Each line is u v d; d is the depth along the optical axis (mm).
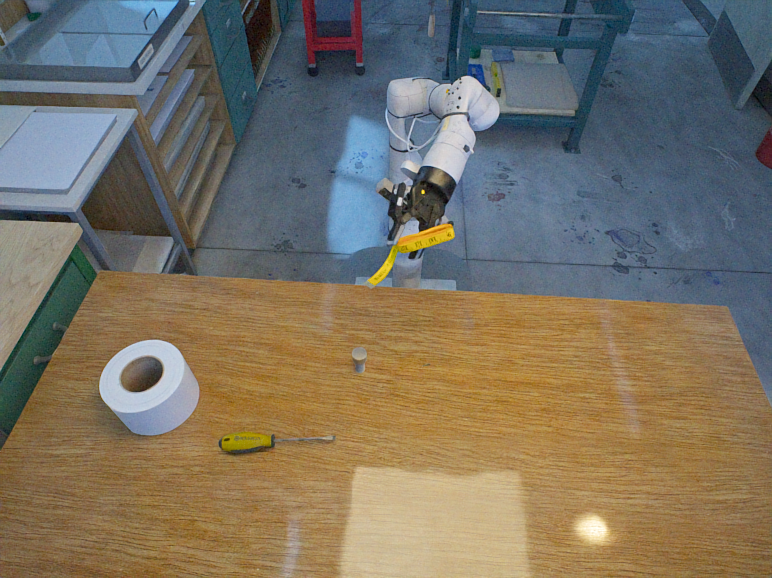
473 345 1131
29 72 1563
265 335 1141
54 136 1445
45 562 846
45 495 915
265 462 960
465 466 960
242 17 2782
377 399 1045
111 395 928
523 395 1055
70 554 855
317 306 1194
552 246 2323
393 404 1039
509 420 1020
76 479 934
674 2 4064
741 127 2954
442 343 1133
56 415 1013
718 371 1096
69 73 1561
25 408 1021
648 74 3324
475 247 2313
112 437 986
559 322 1173
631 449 984
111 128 1500
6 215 1858
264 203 2482
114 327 1149
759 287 2185
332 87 3166
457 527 892
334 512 905
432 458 969
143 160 1674
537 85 2828
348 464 960
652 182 2622
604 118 2989
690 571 851
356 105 3040
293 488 930
